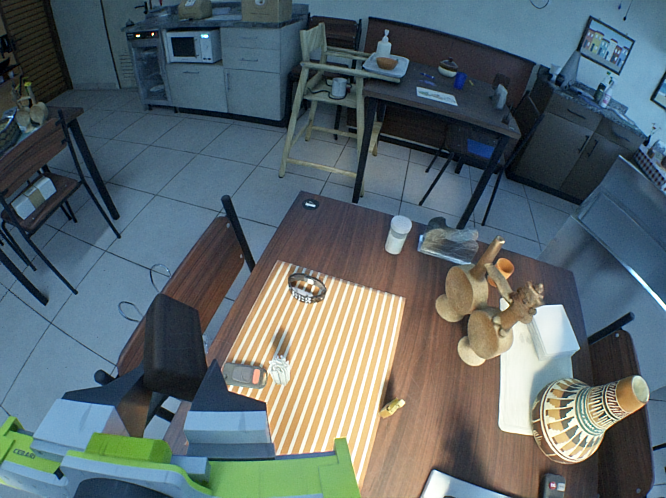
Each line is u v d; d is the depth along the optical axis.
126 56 2.739
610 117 1.601
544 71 1.909
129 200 1.785
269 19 1.760
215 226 0.609
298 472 0.110
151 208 1.753
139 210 1.733
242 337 0.529
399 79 1.418
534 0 1.559
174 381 0.156
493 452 0.425
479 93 1.579
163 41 2.031
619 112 1.768
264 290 0.598
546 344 0.533
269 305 0.578
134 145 2.217
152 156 2.121
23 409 0.871
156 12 2.007
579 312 0.629
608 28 1.438
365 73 1.437
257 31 1.850
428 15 1.924
